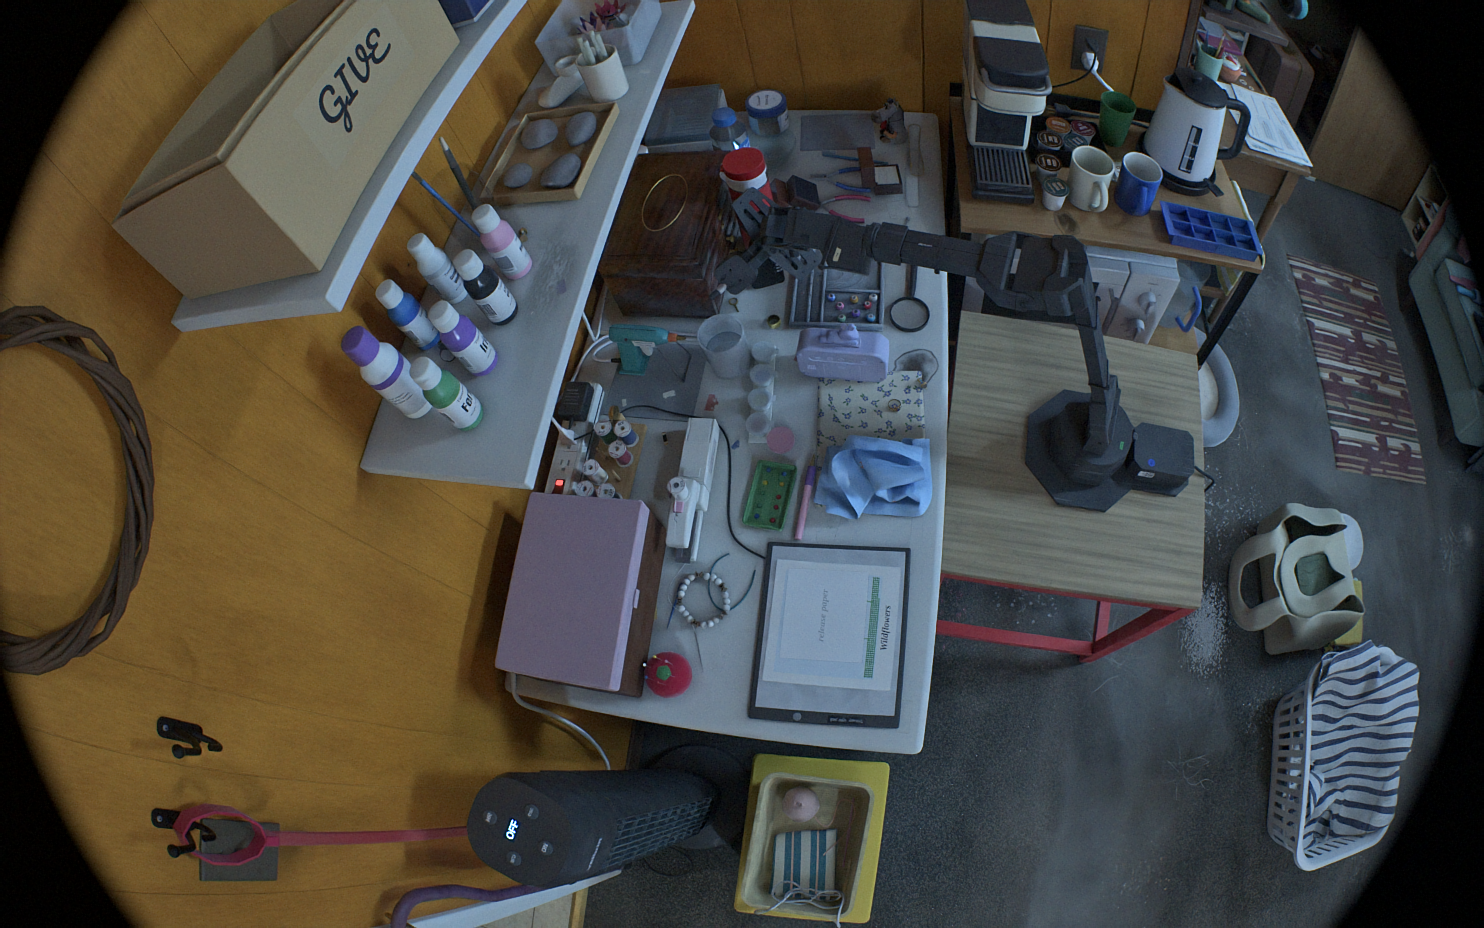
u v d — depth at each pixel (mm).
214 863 384
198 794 418
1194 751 1330
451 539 866
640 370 1141
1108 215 1048
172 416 425
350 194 385
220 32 371
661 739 1616
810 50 1216
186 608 440
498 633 989
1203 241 966
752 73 1297
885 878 1382
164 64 325
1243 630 1415
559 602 880
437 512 833
